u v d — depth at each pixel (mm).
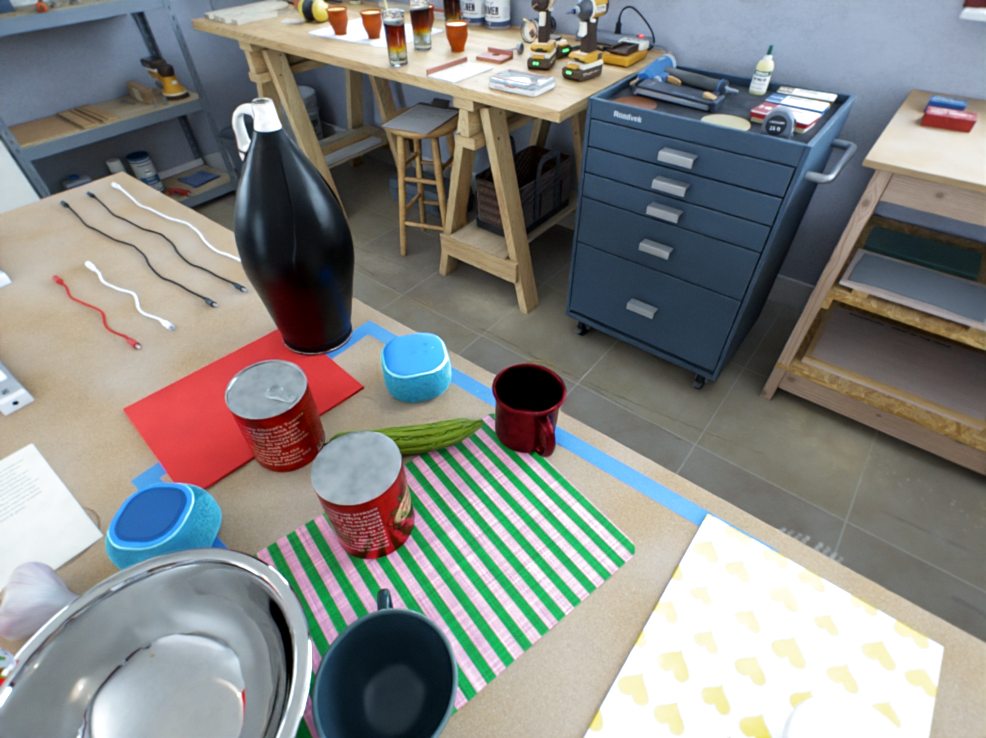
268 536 583
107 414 715
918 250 1639
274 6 2565
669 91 1485
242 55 3076
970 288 1474
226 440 674
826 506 1561
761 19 1757
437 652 457
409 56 1953
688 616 513
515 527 585
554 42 1807
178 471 641
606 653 494
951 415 1566
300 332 749
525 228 2072
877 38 1608
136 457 663
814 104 1400
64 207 1142
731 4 1784
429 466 644
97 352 805
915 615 515
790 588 531
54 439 686
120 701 454
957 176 1187
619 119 1464
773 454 1697
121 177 1245
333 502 485
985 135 1349
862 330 1848
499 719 457
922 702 460
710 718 453
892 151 1289
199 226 1076
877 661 483
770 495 1590
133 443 679
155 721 457
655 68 1562
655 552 564
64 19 2159
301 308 712
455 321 2202
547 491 617
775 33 1754
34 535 588
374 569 553
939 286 1483
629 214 1612
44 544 580
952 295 1453
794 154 1247
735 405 1848
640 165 1500
